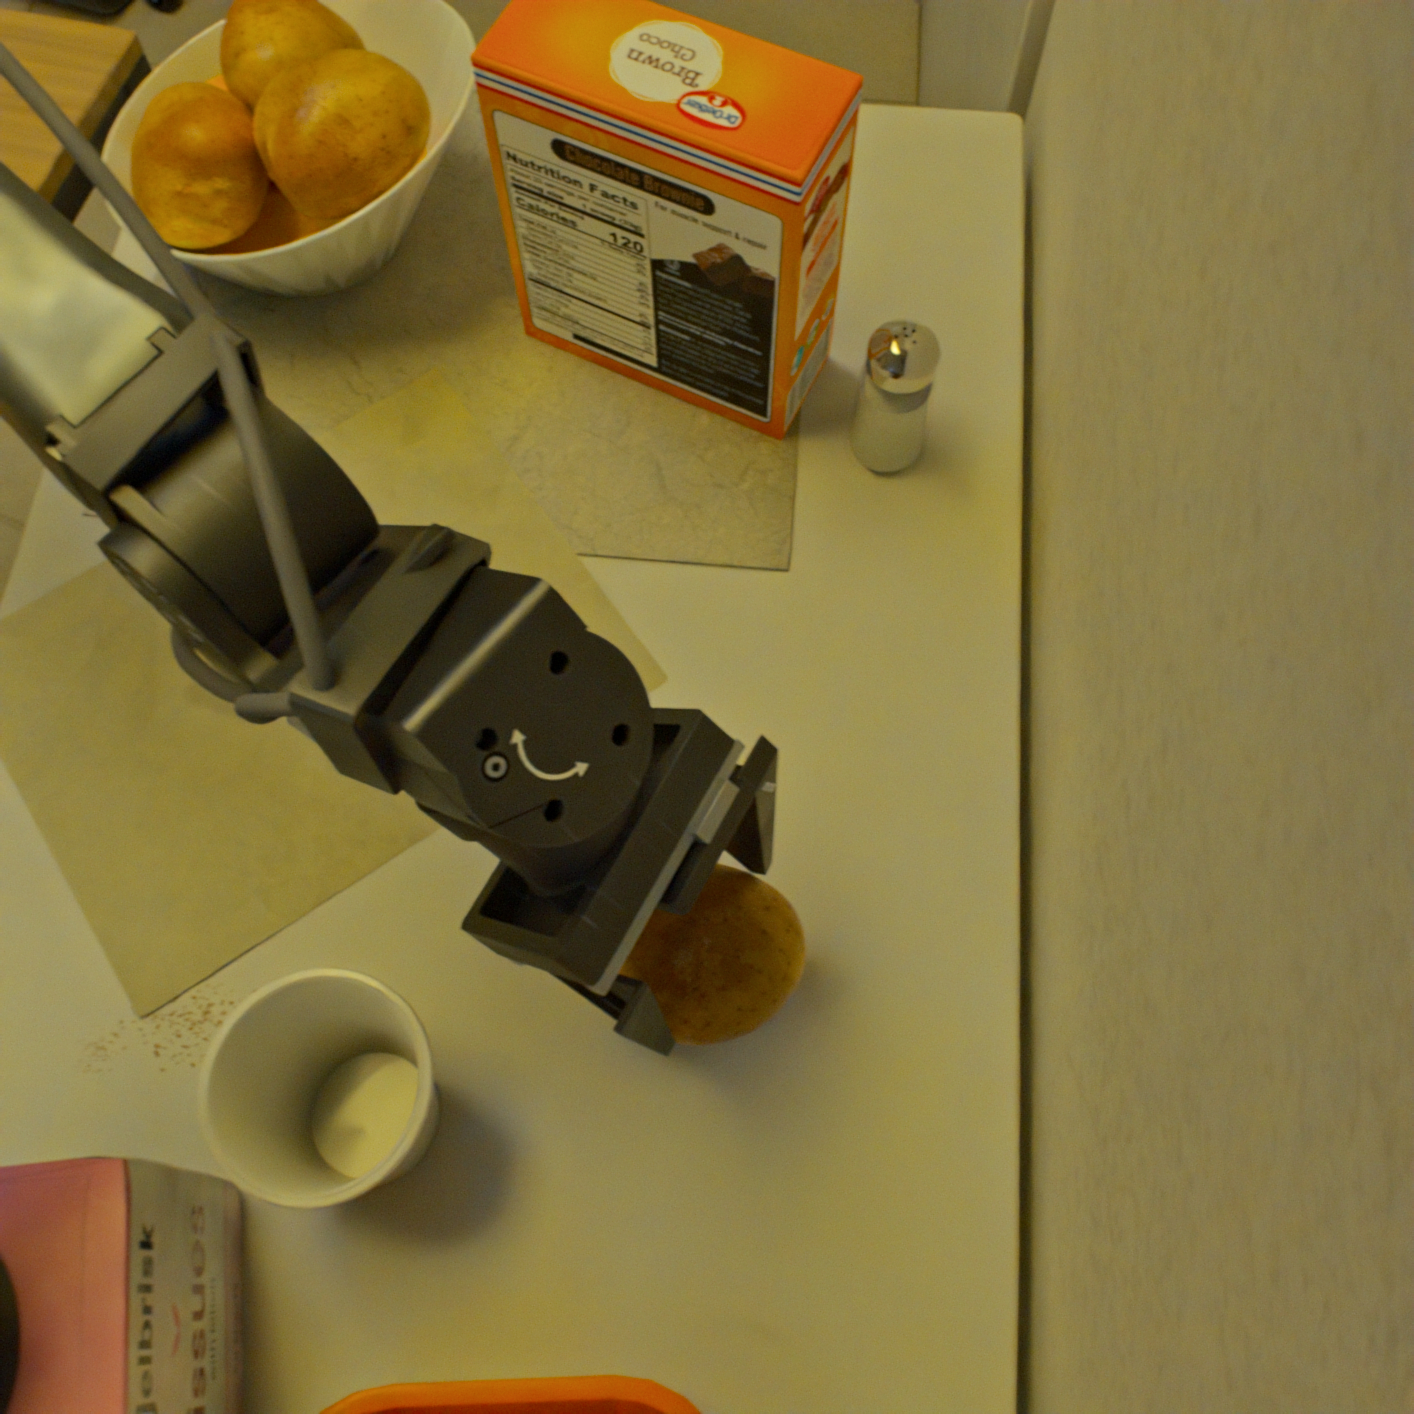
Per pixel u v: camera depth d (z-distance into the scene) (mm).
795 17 1826
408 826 639
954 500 698
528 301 712
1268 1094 340
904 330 632
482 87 588
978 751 646
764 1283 561
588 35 577
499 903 509
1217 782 398
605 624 676
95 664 675
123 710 665
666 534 692
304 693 356
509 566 688
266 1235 573
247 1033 520
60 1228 456
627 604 681
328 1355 555
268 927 621
